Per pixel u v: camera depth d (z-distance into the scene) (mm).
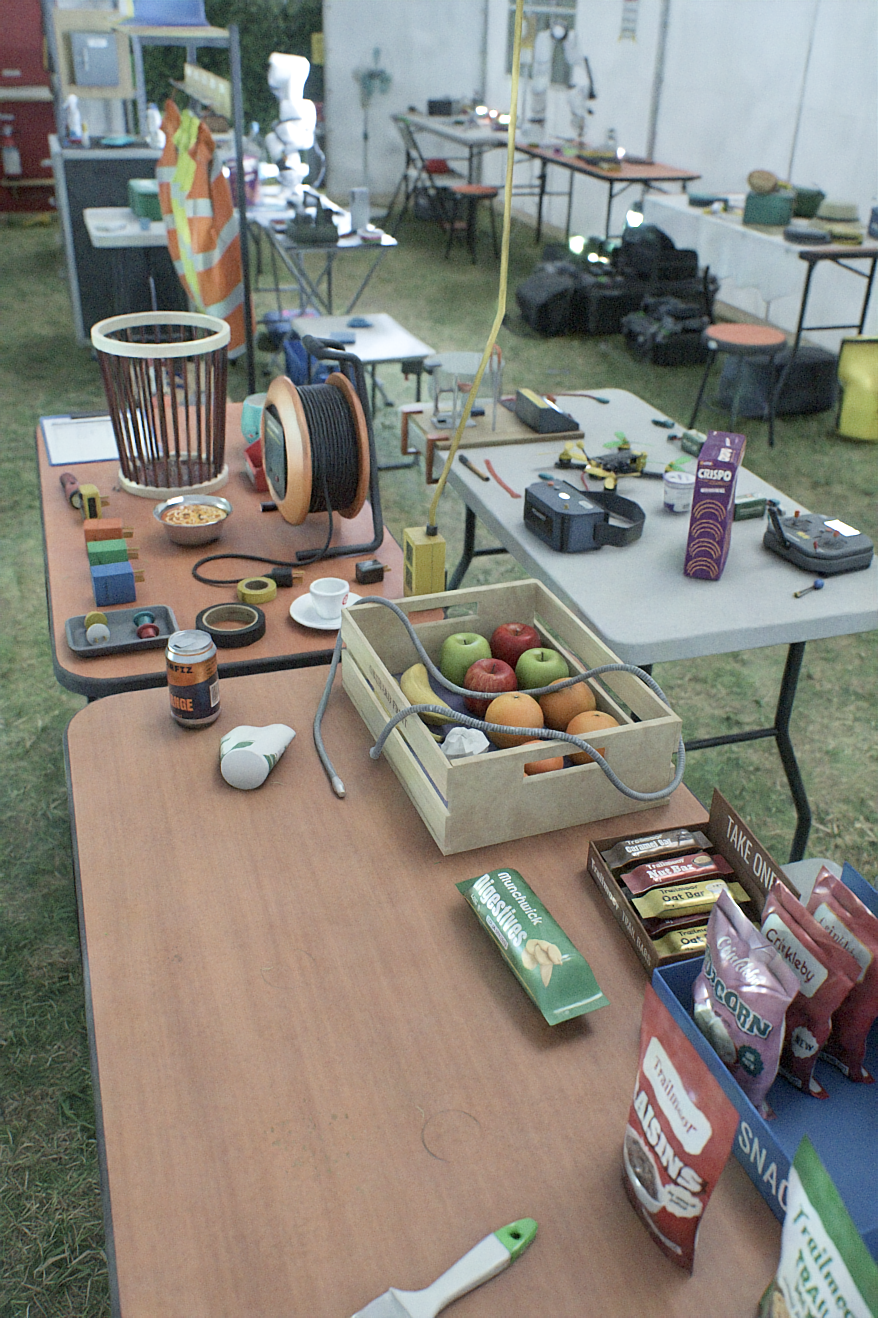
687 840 1308
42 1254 1679
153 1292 887
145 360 2311
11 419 4843
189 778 1460
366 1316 861
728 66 6259
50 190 8730
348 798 1433
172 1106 1034
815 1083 1071
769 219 5142
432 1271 908
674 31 6713
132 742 1525
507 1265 912
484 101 9569
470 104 9306
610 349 6063
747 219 5169
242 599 1878
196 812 1400
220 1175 976
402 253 8102
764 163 6063
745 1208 963
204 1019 1122
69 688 1680
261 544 2074
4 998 2105
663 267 6076
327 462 1960
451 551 3833
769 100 5953
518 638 1646
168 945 1206
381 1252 920
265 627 1787
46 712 2926
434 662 1693
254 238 7254
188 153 3753
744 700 3073
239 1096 1045
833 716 3017
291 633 1793
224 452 2314
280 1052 1090
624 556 2074
